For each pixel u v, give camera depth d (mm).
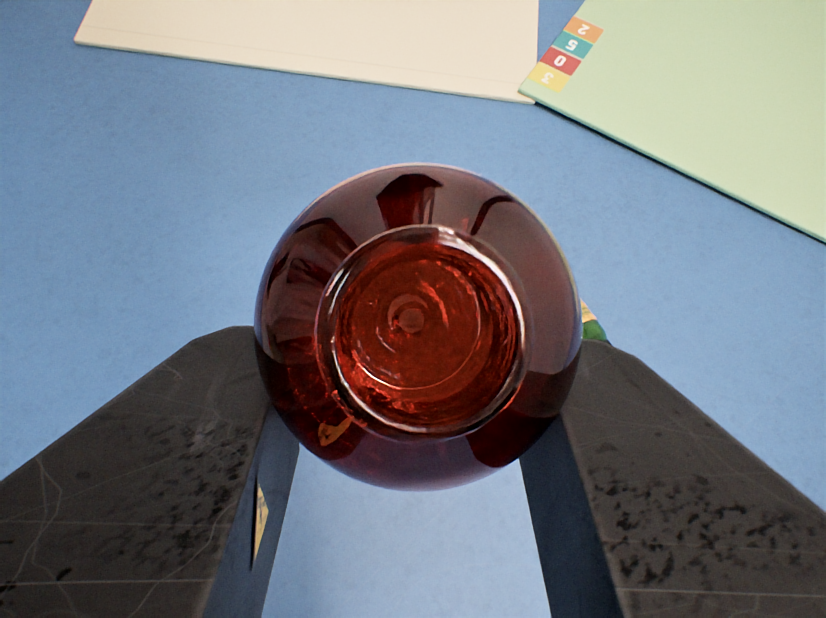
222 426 90
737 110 467
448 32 486
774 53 498
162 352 362
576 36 489
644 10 508
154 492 79
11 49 454
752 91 477
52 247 387
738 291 407
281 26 477
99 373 354
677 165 440
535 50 484
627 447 90
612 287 401
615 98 463
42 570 69
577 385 103
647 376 106
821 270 418
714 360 384
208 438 88
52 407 344
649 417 96
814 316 402
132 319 370
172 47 460
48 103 435
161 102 442
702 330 392
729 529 78
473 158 439
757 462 89
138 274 383
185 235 397
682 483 84
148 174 415
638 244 417
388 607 312
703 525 78
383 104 455
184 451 86
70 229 393
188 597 67
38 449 334
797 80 486
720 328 394
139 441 87
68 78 446
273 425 98
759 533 78
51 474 81
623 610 67
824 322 401
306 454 342
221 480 81
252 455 85
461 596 317
